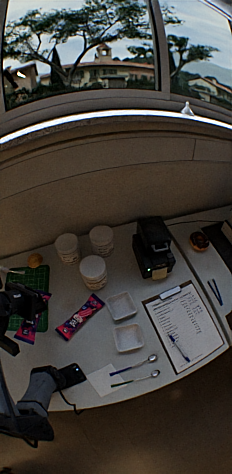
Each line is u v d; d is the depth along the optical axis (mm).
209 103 546
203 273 713
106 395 442
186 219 916
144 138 561
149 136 559
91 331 597
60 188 673
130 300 649
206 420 724
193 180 839
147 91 473
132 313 612
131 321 615
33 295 399
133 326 591
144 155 619
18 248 824
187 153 651
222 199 1029
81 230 878
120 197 801
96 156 573
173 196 889
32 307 398
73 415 917
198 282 716
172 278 711
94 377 487
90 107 489
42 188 598
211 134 630
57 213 758
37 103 413
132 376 485
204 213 946
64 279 732
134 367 506
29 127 424
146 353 536
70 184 675
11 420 102
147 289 690
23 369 488
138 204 864
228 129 493
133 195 814
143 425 830
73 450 606
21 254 820
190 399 941
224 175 863
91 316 633
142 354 535
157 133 554
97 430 812
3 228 706
